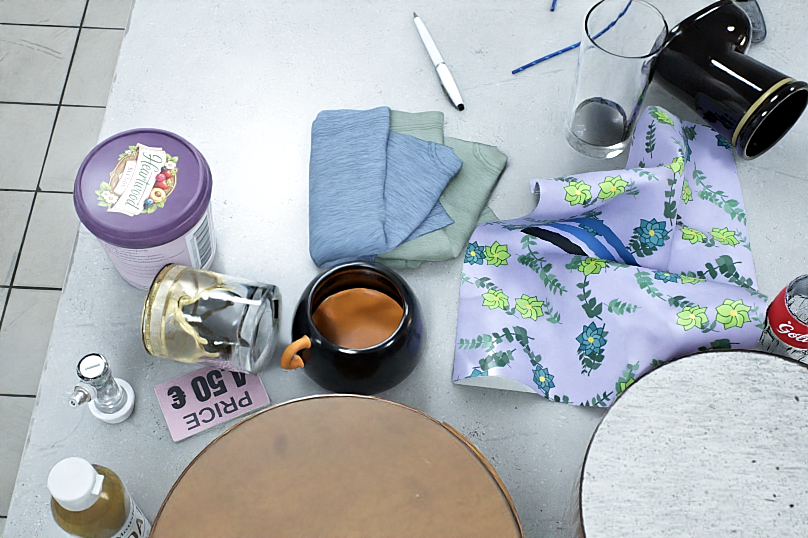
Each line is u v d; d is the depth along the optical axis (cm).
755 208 98.5
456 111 103.8
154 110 103.3
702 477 73.3
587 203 87.7
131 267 88.5
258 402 87.3
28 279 184.7
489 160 100.3
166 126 102.3
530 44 108.3
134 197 84.7
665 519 71.8
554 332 91.2
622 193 88.6
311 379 89.0
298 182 99.2
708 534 71.3
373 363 83.9
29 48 211.5
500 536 68.8
